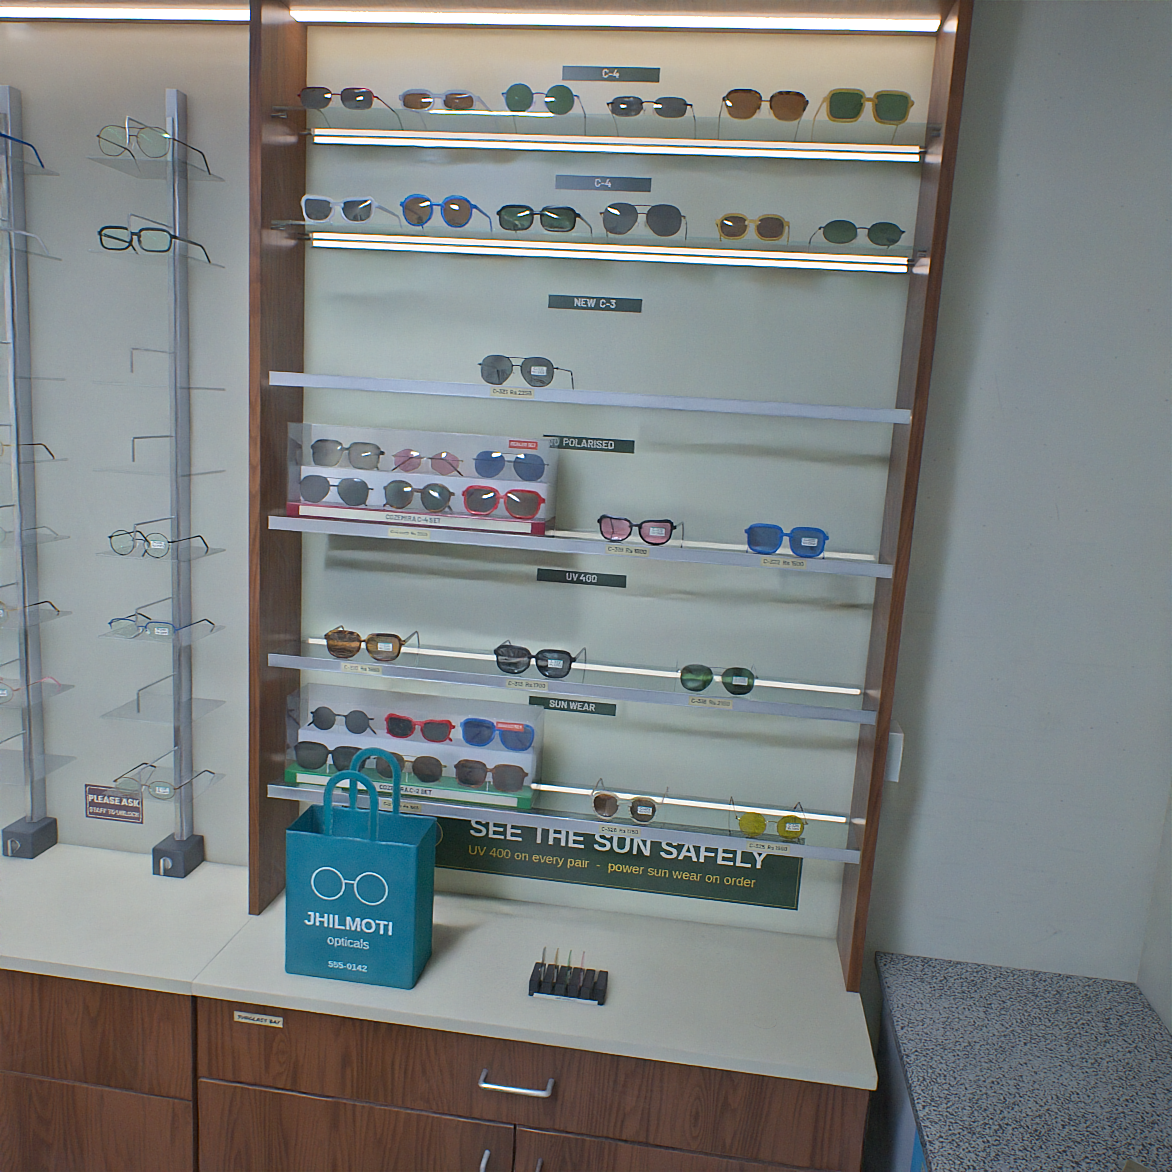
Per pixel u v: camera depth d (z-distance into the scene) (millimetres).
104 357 1970
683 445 1850
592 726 1963
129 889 1993
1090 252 1722
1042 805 1890
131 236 1759
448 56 1792
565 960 1837
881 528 1828
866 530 1832
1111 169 1697
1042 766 1878
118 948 1787
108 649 2073
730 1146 1630
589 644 1936
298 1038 1704
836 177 1740
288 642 1955
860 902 1760
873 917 1970
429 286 1864
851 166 1734
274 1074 1722
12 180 1901
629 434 1860
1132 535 1789
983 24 1686
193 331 1937
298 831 1695
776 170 1751
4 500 2049
